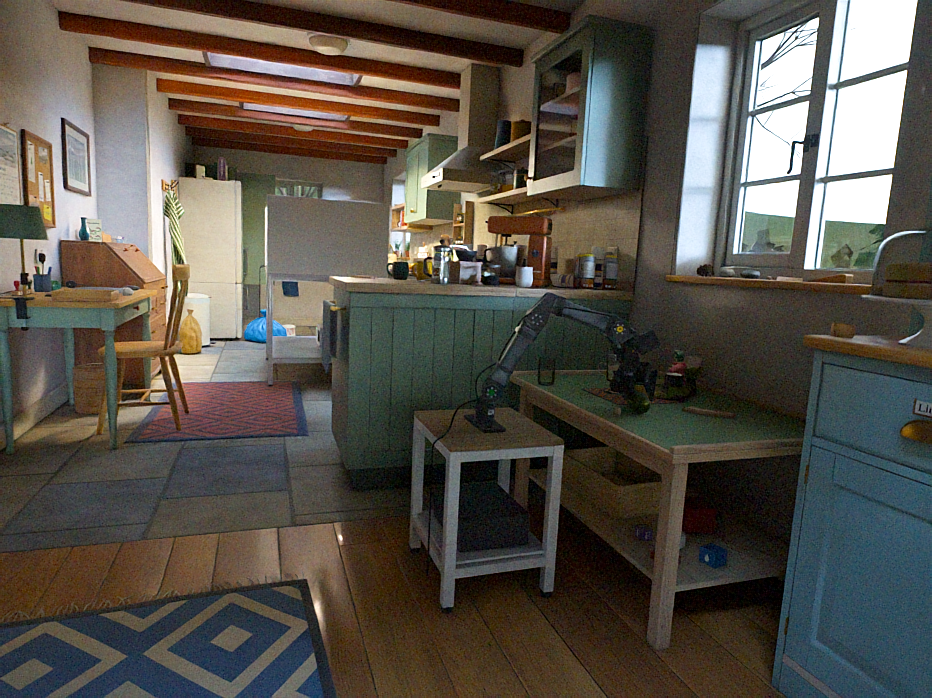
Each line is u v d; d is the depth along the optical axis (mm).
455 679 1460
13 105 3086
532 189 3152
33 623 1587
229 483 2629
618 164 2722
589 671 1513
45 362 3543
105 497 2418
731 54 2492
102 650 1493
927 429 1125
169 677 1411
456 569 1719
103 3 3605
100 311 2890
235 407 3901
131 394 4150
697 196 2542
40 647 1492
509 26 3653
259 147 7942
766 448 1584
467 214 4954
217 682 1403
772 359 2067
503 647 1592
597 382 2395
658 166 2665
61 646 1500
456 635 1633
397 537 2194
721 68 2487
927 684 1144
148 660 1465
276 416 3735
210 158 7968
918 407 1158
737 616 1790
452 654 1553
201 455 2970
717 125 2522
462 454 1671
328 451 3127
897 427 1197
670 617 1606
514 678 1474
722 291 2292
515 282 2903
